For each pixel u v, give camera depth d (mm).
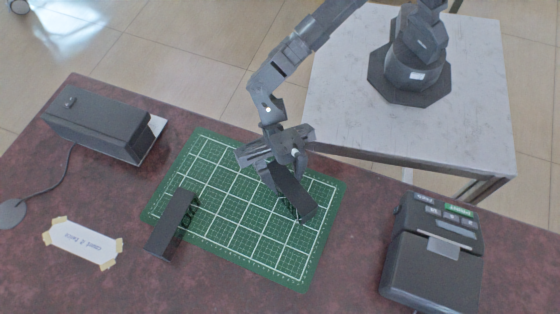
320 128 829
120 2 2259
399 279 572
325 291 654
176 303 645
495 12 2210
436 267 580
